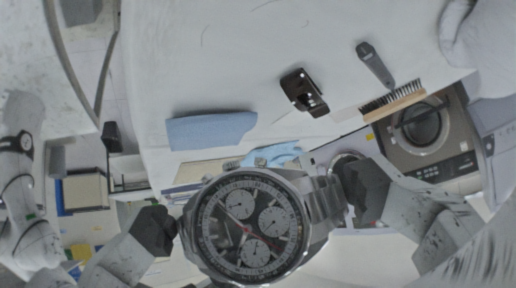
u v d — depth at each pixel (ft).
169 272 10.037
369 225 5.995
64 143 4.154
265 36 0.511
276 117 1.245
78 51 1.987
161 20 0.343
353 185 0.188
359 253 10.334
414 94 1.005
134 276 0.165
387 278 8.293
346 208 0.200
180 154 1.498
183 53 0.490
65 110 0.919
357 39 0.573
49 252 0.457
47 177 3.881
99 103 1.464
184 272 10.584
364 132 6.061
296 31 0.510
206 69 0.601
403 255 7.645
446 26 0.348
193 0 0.319
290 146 2.180
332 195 0.191
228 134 0.949
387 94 1.190
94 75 2.800
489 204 2.340
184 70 0.568
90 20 1.082
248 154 2.103
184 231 0.196
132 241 0.172
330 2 0.397
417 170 4.210
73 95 0.846
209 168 2.358
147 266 0.185
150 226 0.183
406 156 4.521
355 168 0.179
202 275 16.519
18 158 0.433
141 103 0.657
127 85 0.531
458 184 5.226
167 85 0.614
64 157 4.590
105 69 1.562
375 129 5.987
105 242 8.328
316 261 13.765
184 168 1.990
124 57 0.409
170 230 0.220
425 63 0.768
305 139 2.136
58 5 0.585
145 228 0.175
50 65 0.500
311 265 14.274
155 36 0.385
